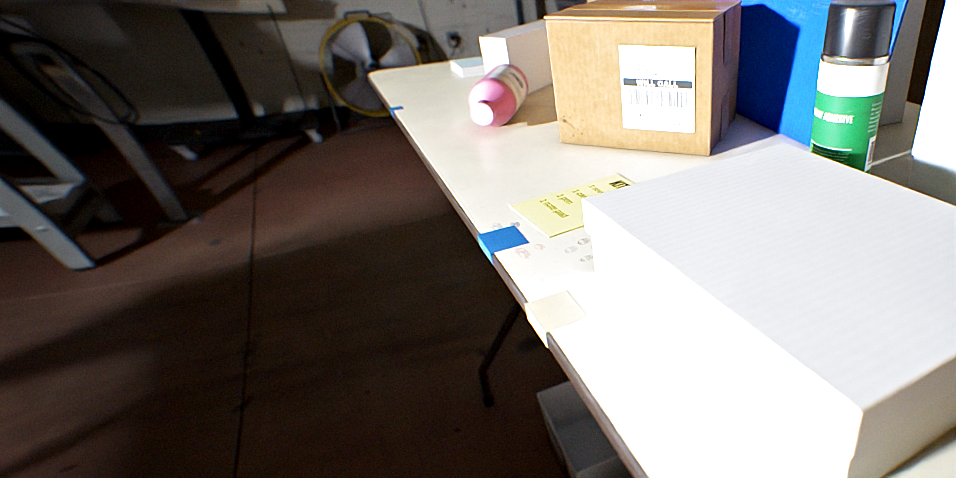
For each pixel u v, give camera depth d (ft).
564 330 1.485
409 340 6.232
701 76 2.385
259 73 12.444
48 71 7.834
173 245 8.302
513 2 14.342
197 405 5.513
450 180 2.400
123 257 8.026
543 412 4.791
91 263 7.728
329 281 7.338
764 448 1.136
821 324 1.068
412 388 5.580
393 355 6.022
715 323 1.171
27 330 6.704
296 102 12.962
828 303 1.126
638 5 2.676
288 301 6.971
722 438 1.161
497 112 2.914
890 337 1.030
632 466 1.128
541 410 4.902
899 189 1.579
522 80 3.219
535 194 2.252
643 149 2.636
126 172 10.697
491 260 1.870
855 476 1.004
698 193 1.604
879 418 0.925
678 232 1.405
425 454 4.876
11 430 5.496
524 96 3.241
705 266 1.261
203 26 10.978
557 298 1.613
